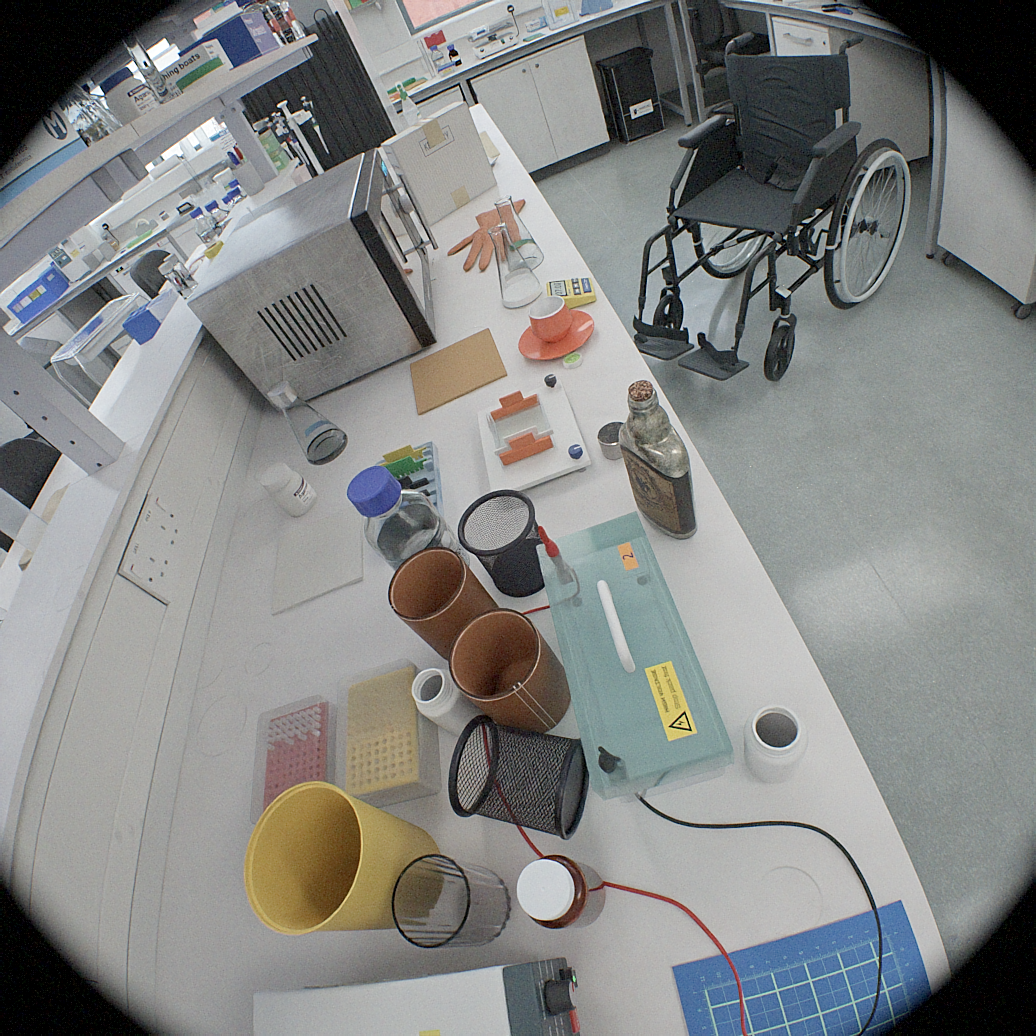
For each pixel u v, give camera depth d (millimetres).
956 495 1426
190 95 610
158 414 797
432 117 1354
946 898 926
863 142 2296
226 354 1089
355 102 2297
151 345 1033
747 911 387
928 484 1477
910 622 1282
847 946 346
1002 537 1309
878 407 1695
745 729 408
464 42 3626
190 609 777
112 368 4323
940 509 1421
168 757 645
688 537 597
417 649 644
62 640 533
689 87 4043
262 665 714
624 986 383
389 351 1037
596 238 3032
